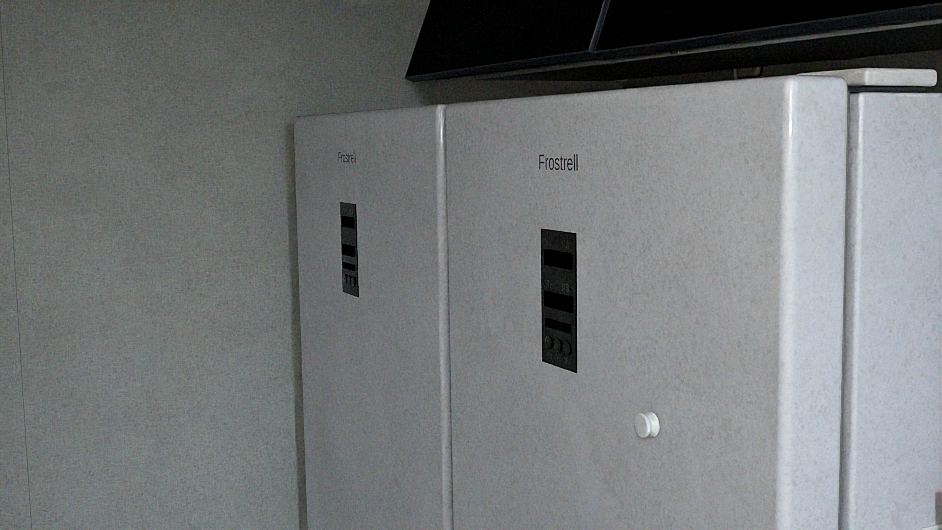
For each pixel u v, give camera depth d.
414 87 2.024
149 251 1.848
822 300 0.827
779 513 0.835
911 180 0.855
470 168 1.273
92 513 1.847
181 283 1.876
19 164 1.748
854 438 0.856
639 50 1.373
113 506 1.861
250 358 1.940
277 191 1.933
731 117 0.855
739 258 0.857
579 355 1.082
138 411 1.865
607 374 1.038
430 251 1.390
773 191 0.818
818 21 1.083
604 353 1.041
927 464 0.892
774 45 1.367
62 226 1.785
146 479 1.881
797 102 0.800
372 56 1.984
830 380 0.838
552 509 1.150
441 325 1.378
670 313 0.943
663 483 0.968
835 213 0.825
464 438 1.334
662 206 0.943
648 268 0.968
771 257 0.824
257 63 1.896
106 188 1.809
